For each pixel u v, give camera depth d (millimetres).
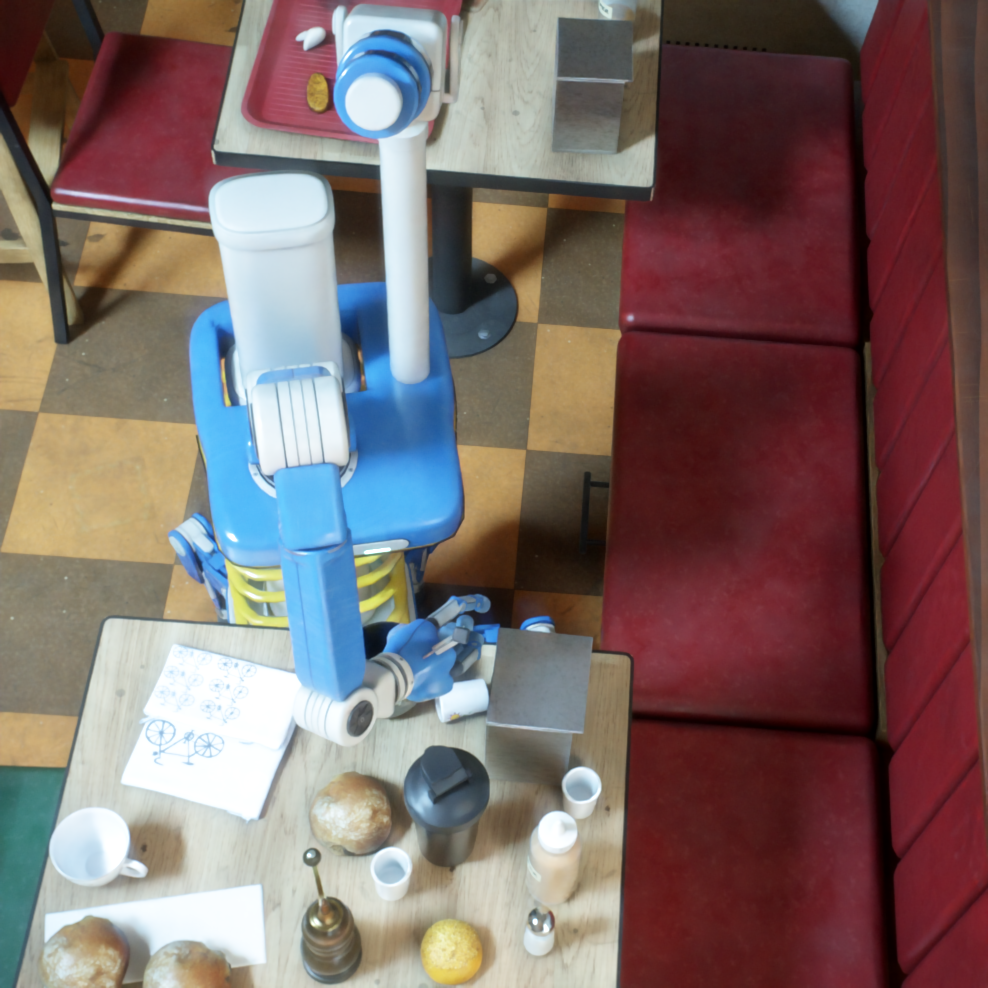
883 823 2734
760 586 2861
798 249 3249
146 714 2358
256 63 2995
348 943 2133
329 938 2087
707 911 2566
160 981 2127
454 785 2130
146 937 2211
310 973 2189
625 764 2371
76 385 3541
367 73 1734
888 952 2627
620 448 2993
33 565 3319
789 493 2960
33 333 3603
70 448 3461
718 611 2831
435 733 2378
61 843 2217
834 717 2748
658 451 2990
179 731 2351
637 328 3154
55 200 3227
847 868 2614
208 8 4128
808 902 2583
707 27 3820
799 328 3154
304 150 2924
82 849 2251
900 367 2890
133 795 2309
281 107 2968
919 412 2742
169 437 3488
